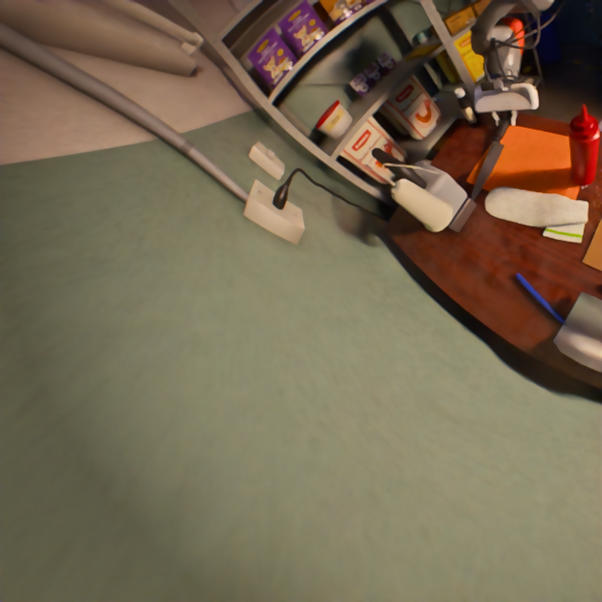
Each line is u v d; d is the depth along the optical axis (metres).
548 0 0.370
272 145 0.369
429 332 0.276
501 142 0.578
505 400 0.175
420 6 1.039
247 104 0.284
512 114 0.599
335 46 0.735
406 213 0.552
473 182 0.531
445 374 0.186
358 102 0.910
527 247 0.402
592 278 0.331
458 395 0.153
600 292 0.313
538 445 0.084
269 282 0.095
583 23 2.029
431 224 0.313
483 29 0.429
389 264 0.450
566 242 0.383
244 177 0.150
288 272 0.142
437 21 0.826
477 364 0.250
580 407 0.187
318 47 0.445
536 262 0.380
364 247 0.429
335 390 0.058
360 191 1.051
